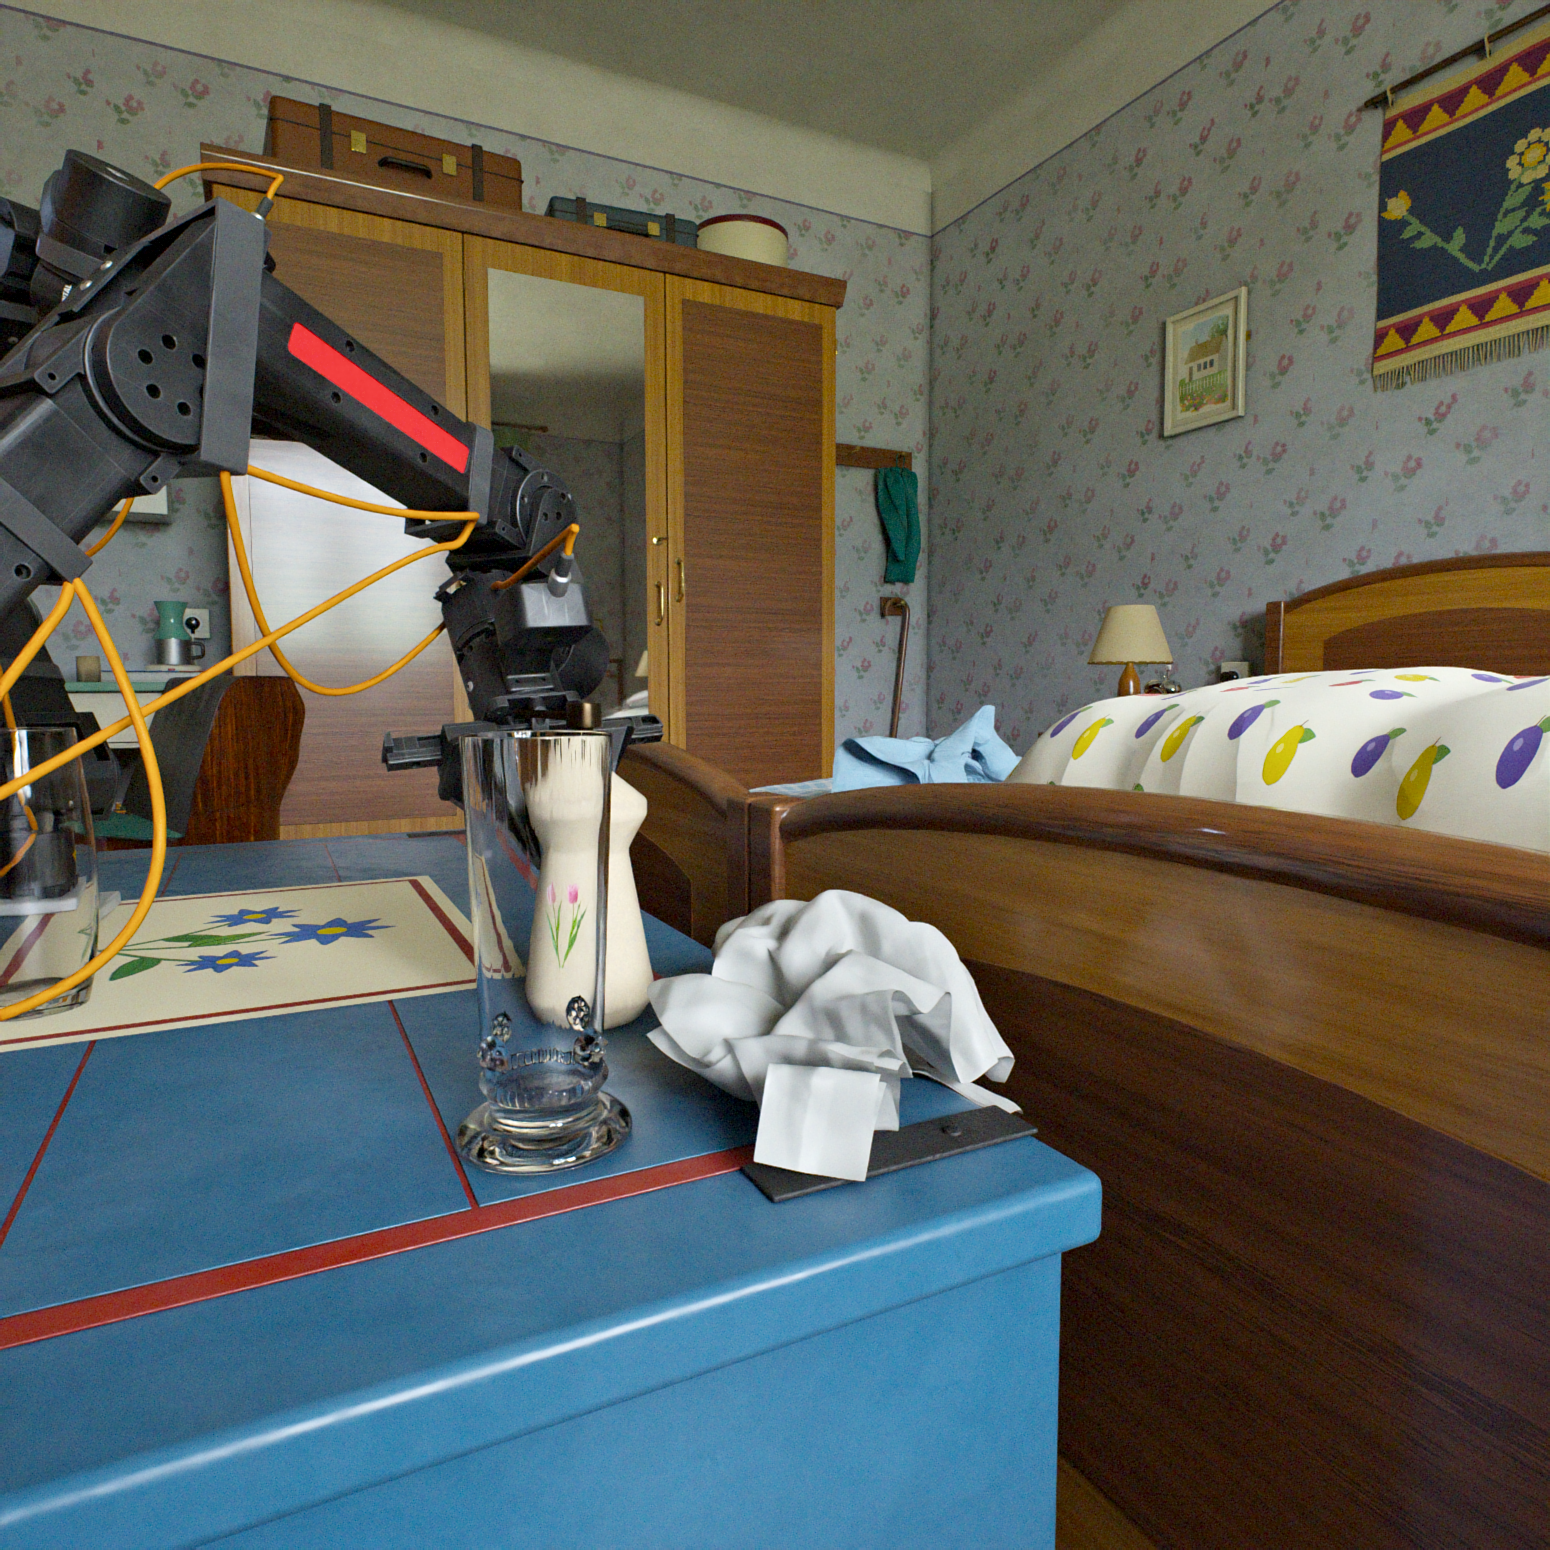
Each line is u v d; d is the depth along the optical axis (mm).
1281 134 2607
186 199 2815
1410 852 395
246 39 2855
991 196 3622
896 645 4003
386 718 2602
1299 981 442
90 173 658
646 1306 302
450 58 3105
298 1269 319
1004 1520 395
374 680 609
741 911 933
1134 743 687
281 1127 420
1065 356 3323
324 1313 299
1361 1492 423
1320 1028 434
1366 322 2427
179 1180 375
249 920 792
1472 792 479
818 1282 325
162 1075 476
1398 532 2378
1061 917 574
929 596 4042
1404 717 565
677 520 2935
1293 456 2610
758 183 3601
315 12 2925
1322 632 2483
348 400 524
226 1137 411
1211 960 483
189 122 2806
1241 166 2715
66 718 784
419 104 3073
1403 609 2306
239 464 447
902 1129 416
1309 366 2562
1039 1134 594
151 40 2754
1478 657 2166
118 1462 242
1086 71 3194
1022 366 3509
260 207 730
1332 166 2489
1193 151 2849
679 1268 321
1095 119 3170
